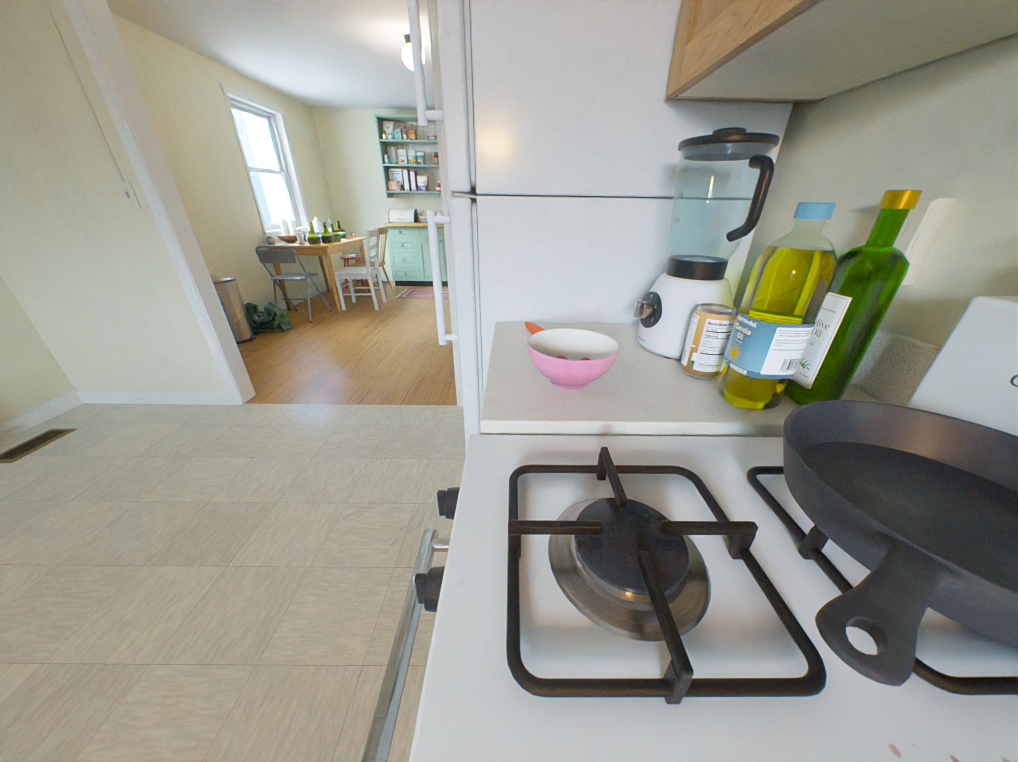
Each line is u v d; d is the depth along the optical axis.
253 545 1.337
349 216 5.434
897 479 0.341
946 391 0.416
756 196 0.511
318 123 4.882
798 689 0.217
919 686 0.232
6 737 0.848
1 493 1.551
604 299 0.888
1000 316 0.370
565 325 0.867
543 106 0.704
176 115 2.863
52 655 1.003
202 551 1.310
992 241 0.432
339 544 1.346
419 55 0.694
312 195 4.830
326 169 5.140
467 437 1.088
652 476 0.410
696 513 0.362
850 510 0.254
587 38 0.656
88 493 1.559
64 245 1.814
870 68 0.515
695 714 0.218
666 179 0.765
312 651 1.024
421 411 2.212
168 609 1.123
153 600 1.147
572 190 0.774
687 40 0.595
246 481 1.641
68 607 1.122
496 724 0.213
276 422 2.081
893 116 0.546
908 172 0.525
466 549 0.321
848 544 0.267
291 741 0.852
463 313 0.903
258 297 3.820
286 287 4.294
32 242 1.806
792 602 0.281
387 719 0.311
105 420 2.075
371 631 1.074
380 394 2.401
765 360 0.474
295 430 2.011
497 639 0.255
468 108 0.714
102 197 1.713
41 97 1.529
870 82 0.582
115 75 1.513
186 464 1.740
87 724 0.872
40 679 0.952
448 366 2.827
